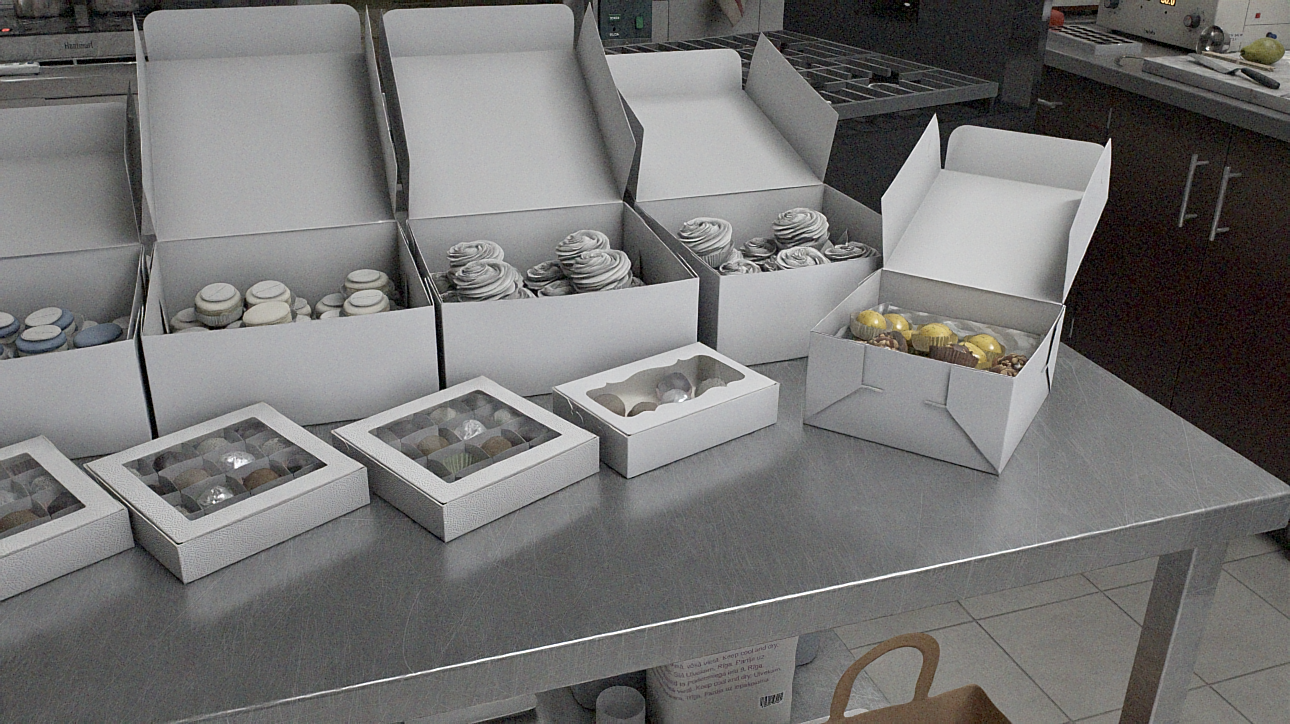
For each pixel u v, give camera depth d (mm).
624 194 1513
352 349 1091
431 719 1699
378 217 1318
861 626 2298
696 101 1625
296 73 1396
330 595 877
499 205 1360
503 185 1379
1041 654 2228
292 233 1291
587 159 1424
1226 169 2443
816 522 978
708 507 996
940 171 1349
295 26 1390
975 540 957
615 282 1268
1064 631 2292
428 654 818
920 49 2442
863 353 1068
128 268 1246
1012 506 1005
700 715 1609
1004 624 2309
